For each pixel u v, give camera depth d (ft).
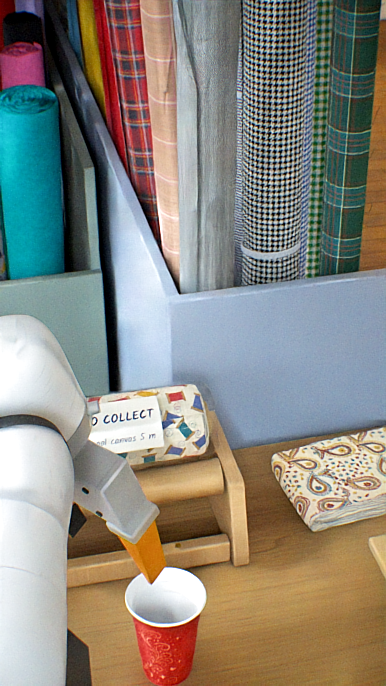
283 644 3.928
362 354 4.945
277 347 4.817
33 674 1.955
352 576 4.202
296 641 3.939
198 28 3.934
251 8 4.369
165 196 4.673
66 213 7.077
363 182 4.497
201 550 4.211
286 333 4.788
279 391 4.947
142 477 4.125
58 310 6.154
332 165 4.462
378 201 12.635
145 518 2.855
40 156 5.606
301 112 4.624
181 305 4.592
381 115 14.745
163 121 4.415
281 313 4.727
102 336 6.310
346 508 4.412
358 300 4.783
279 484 4.647
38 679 1.963
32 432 2.315
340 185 4.496
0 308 6.062
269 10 4.328
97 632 3.983
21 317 2.545
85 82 6.666
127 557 4.162
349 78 4.188
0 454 2.249
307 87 4.887
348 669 3.826
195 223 4.462
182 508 4.532
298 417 5.052
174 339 4.673
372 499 4.422
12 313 6.096
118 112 5.993
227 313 4.664
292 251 4.961
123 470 2.720
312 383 4.966
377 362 4.989
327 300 4.746
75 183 6.296
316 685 3.771
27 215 5.828
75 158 6.125
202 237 4.508
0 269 6.710
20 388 2.456
